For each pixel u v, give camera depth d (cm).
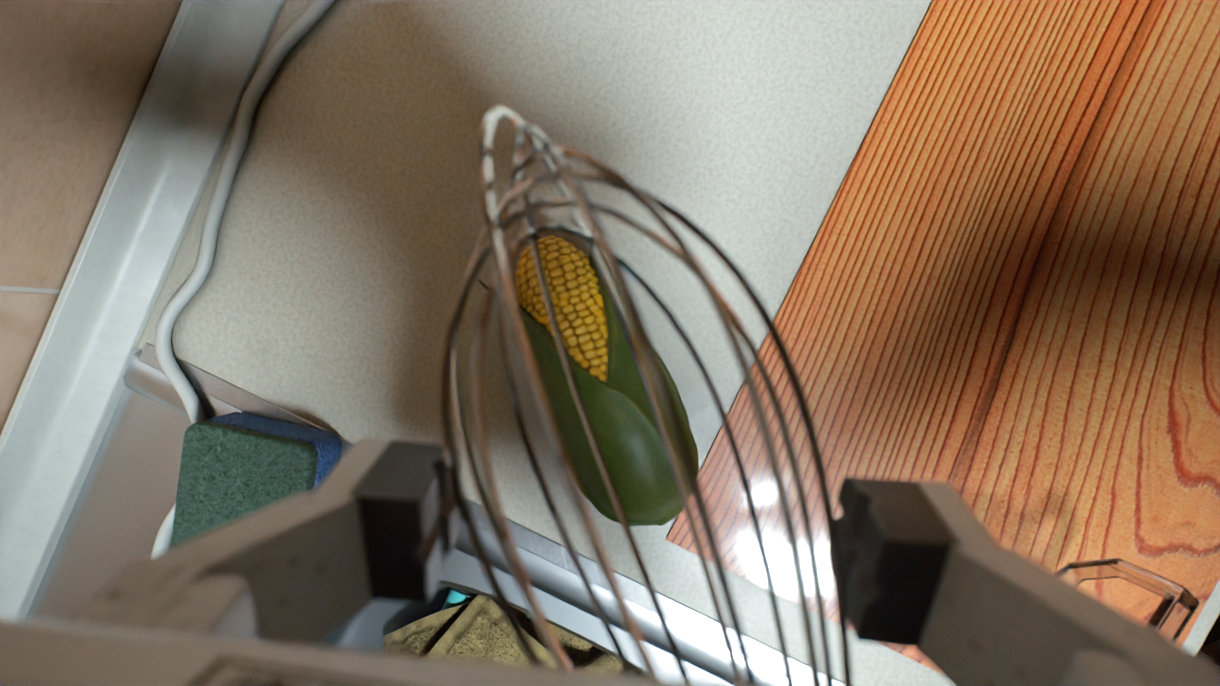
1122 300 30.7
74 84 26.6
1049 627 6.8
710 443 32.0
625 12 31.3
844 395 31.5
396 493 8.2
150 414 33.7
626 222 10.1
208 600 6.2
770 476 31.8
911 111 30.7
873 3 30.7
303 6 32.0
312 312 32.6
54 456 32.7
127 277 32.0
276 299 32.7
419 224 32.2
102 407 33.0
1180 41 30.1
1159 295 30.6
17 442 31.3
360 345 32.6
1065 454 31.2
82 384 32.4
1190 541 31.1
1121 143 30.4
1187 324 30.6
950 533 8.0
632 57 31.4
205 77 31.3
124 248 31.6
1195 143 30.2
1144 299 30.7
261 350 32.9
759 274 31.6
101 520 34.1
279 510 7.7
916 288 31.1
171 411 33.6
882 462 31.6
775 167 31.3
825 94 31.0
